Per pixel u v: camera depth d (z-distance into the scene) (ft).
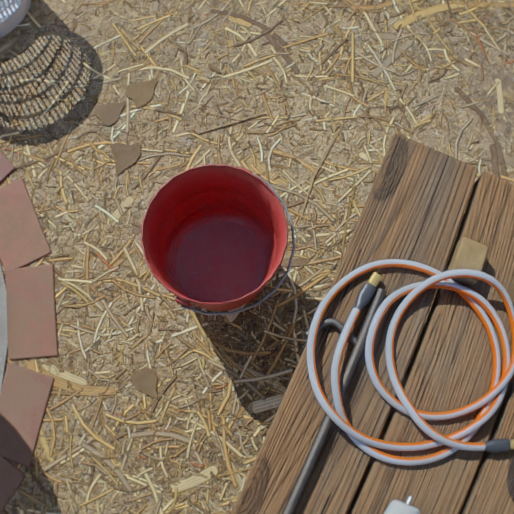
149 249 3.603
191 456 3.904
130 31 4.780
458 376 2.055
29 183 4.421
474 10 4.864
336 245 4.299
